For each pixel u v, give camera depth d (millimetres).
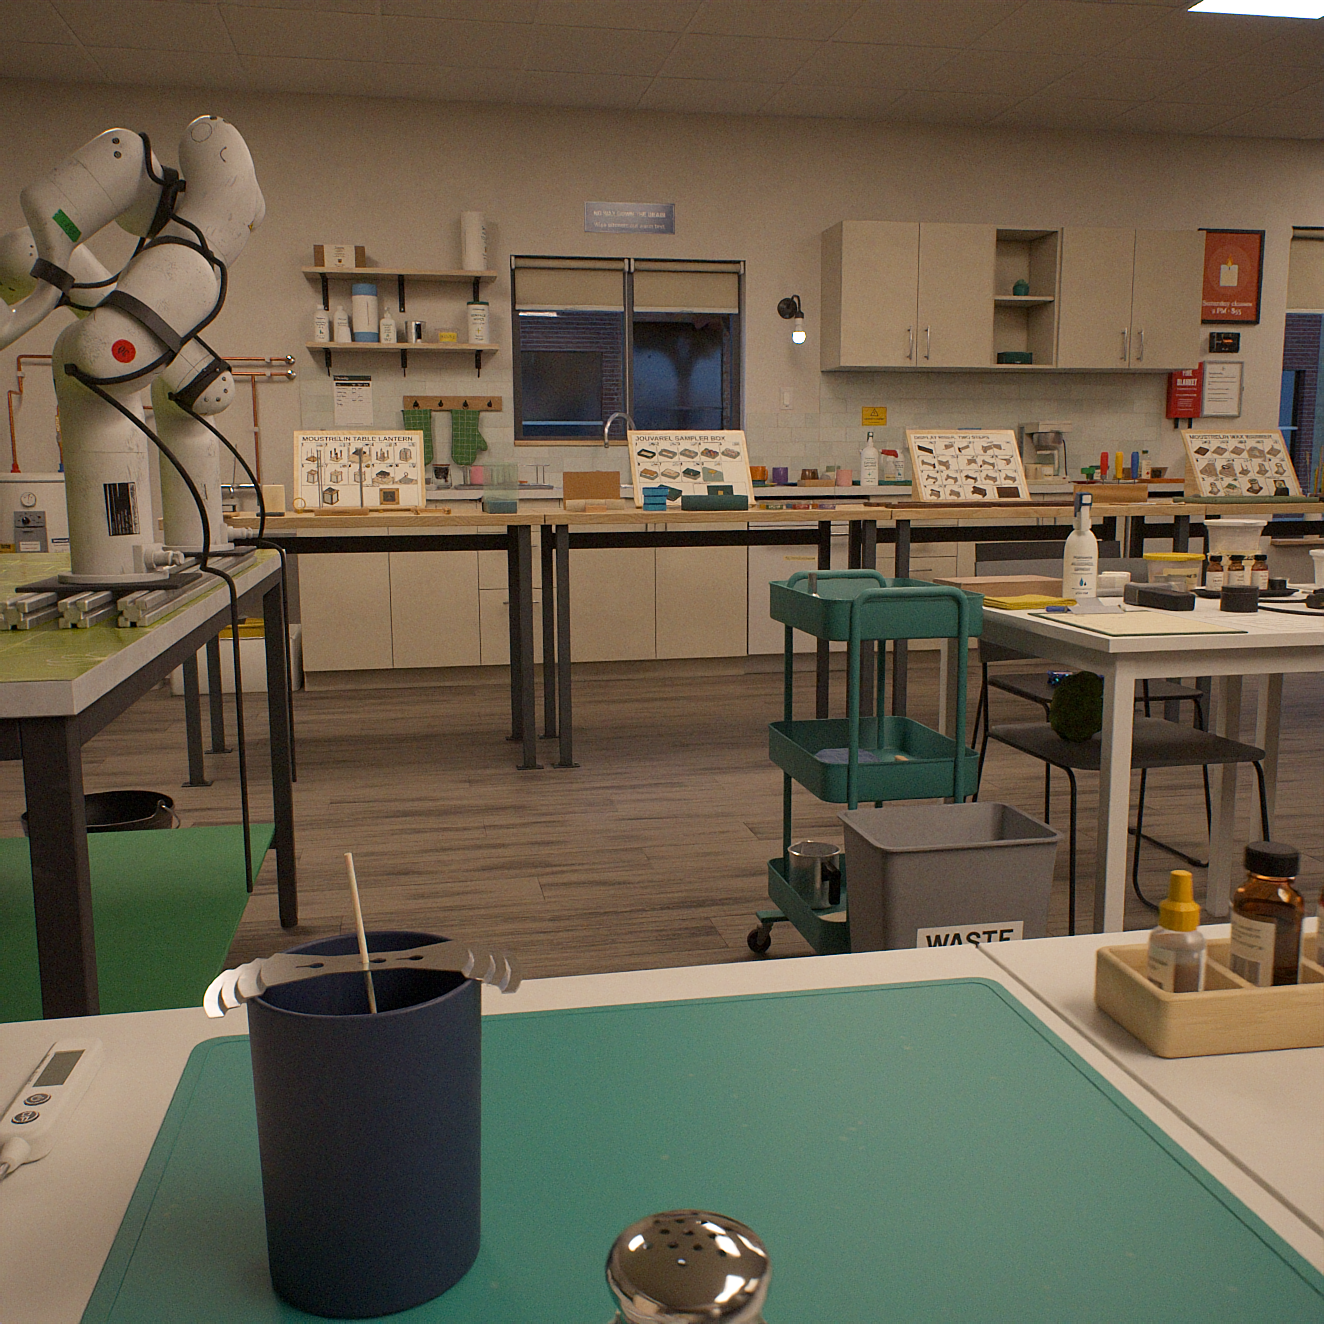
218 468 2177
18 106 5900
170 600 1591
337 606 5886
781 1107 545
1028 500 5005
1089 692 2575
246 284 6193
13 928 2237
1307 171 7158
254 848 2698
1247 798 3958
